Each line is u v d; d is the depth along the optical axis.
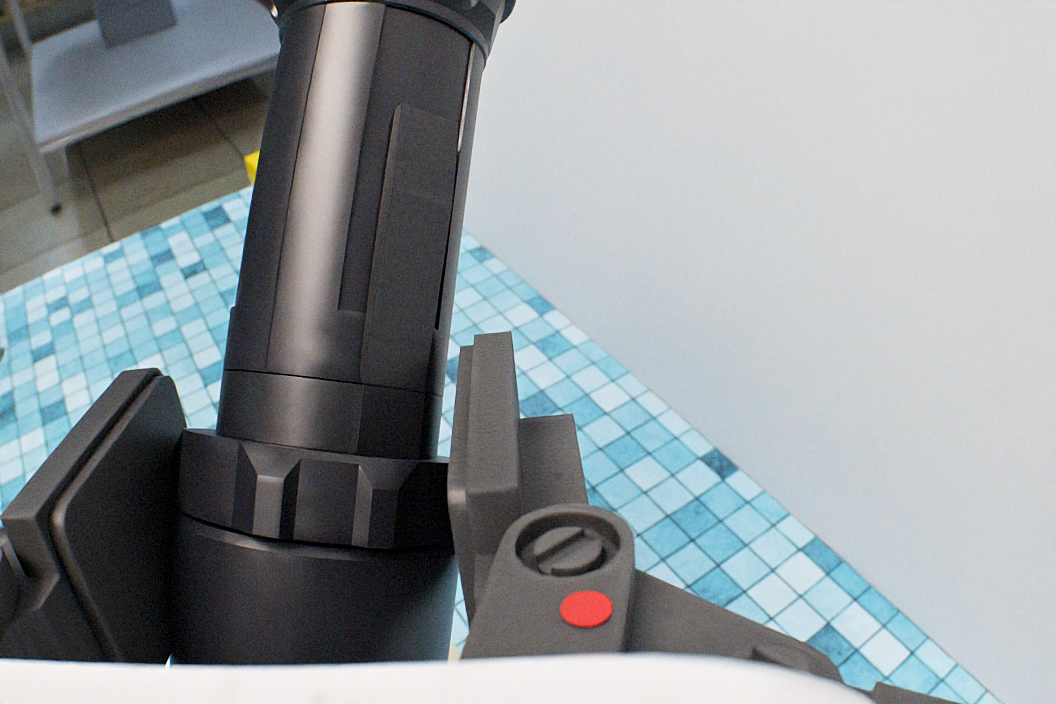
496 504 0.076
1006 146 0.180
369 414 0.098
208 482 0.094
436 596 0.102
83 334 0.454
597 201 0.361
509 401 0.091
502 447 0.082
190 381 0.415
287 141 0.102
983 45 0.173
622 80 0.307
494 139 0.421
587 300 0.407
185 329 0.450
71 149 2.452
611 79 0.313
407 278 0.101
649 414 0.378
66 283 0.500
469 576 0.081
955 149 0.194
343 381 0.099
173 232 0.535
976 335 0.212
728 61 0.254
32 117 2.761
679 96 0.283
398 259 0.100
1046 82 0.163
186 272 0.495
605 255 0.374
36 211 2.135
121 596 0.088
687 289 0.330
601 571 0.067
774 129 0.250
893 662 0.273
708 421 0.356
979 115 0.183
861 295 0.247
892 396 0.252
